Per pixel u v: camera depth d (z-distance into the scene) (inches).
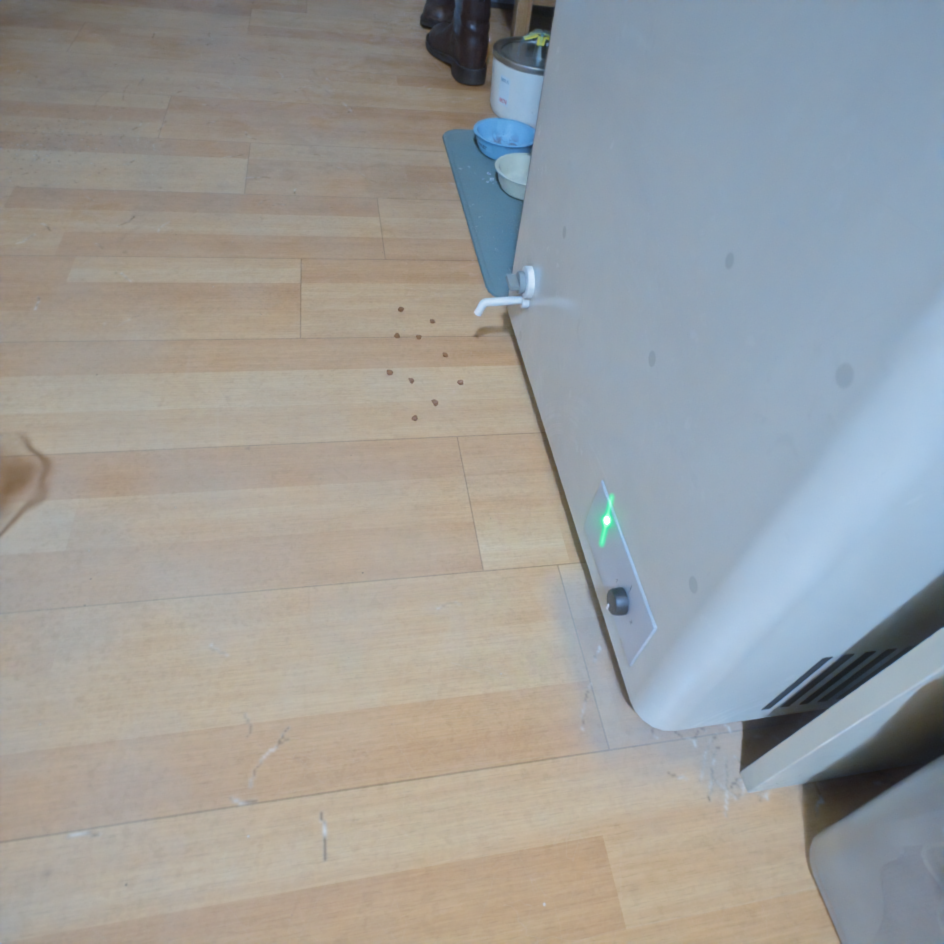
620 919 19.36
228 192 42.78
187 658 22.77
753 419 14.12
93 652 22.50
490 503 28.81
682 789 21.97
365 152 48.76
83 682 21.82
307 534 26.62
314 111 52.23
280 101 52.65
